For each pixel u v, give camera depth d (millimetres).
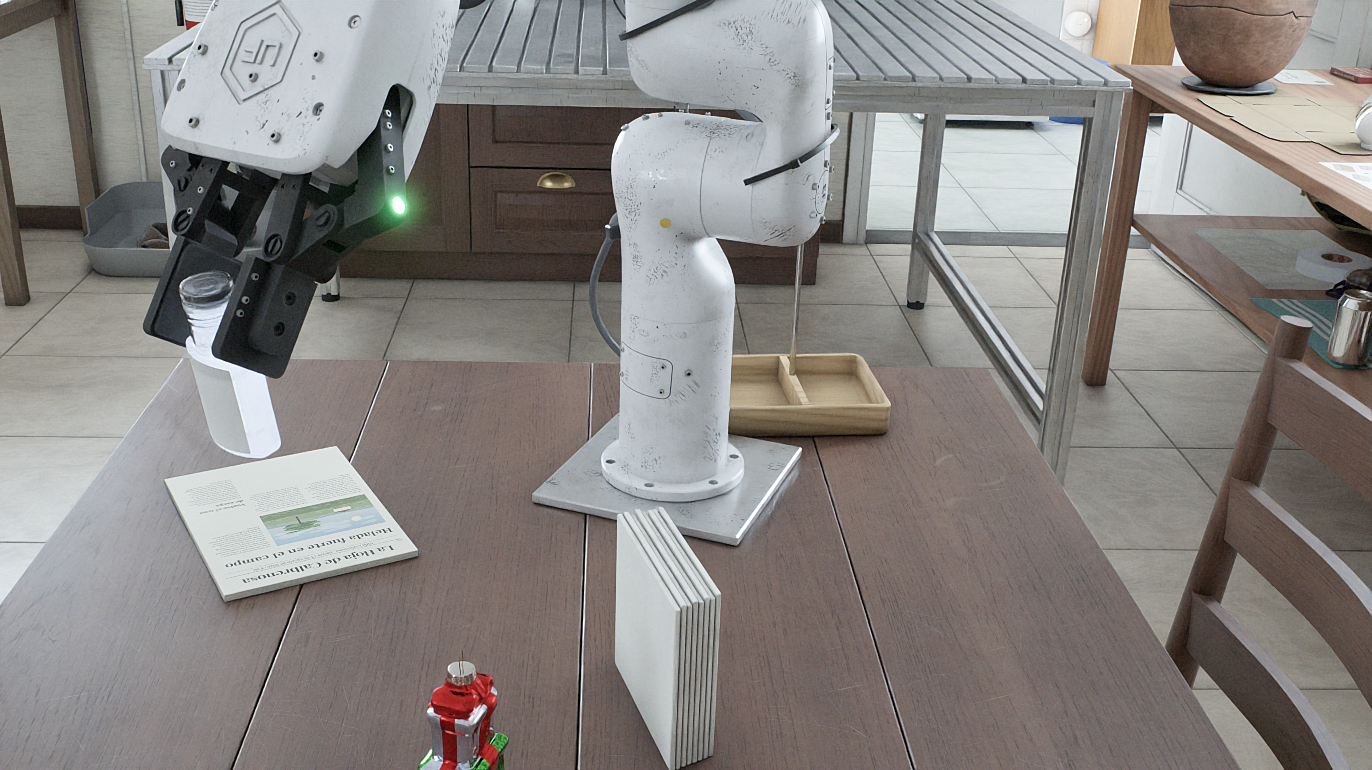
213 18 557
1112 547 2707
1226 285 2855
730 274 1177
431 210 3901
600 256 1185
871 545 1158
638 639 925
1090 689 982
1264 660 1237
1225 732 2182
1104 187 2509
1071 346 2637
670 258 1132
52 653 981
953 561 1138
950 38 2771
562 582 1089
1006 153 5630
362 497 1193
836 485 1255
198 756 884
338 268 3813
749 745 912
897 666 1000
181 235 553
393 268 3990
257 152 518
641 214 1122
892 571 1121
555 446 1310
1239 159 3918
